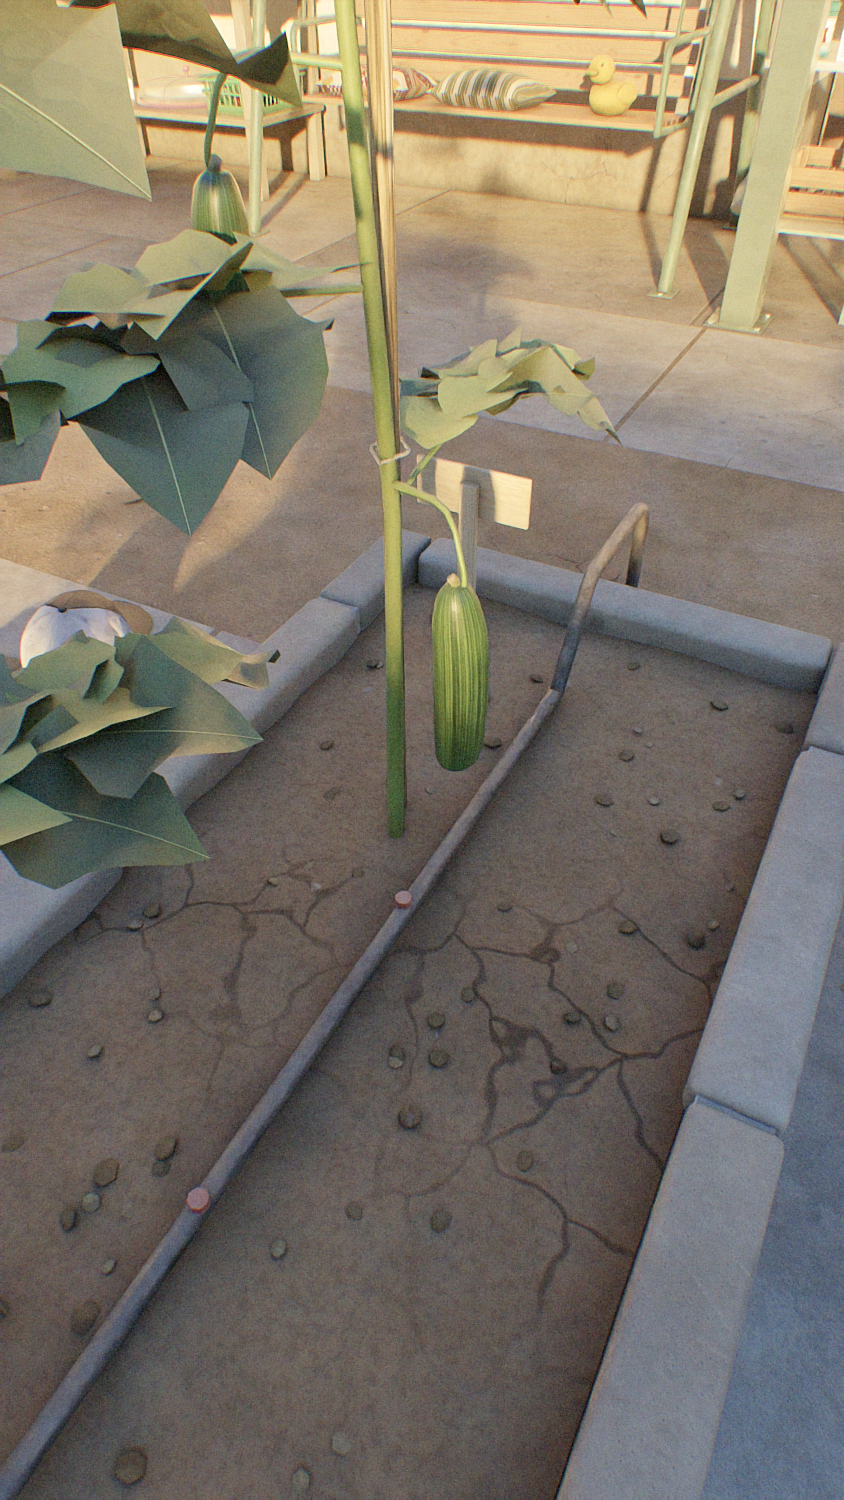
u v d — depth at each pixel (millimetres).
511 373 679
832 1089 977
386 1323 533
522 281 3068
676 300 2917
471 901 759
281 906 757
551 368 691
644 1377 483
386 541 632
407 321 2771
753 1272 523
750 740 907
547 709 912
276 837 816
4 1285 552
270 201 3898
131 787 394
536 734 894
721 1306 507
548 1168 599
